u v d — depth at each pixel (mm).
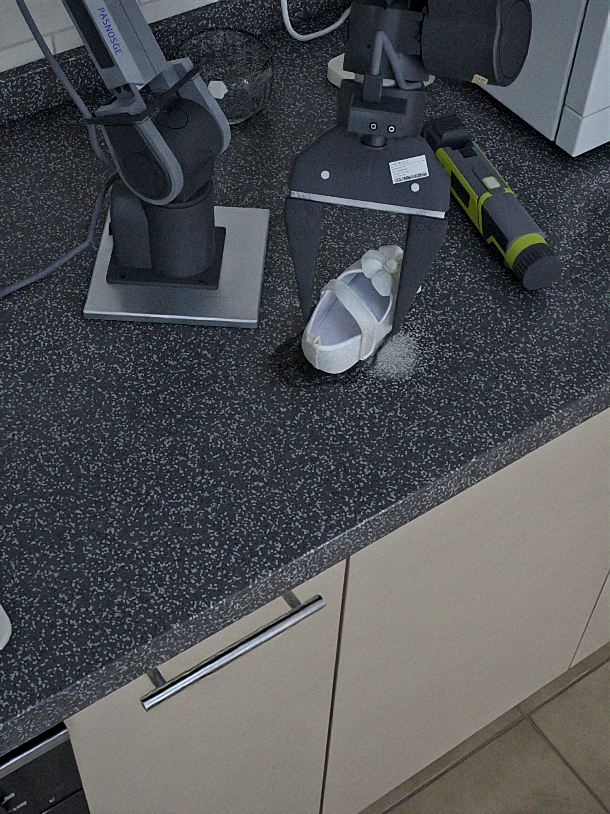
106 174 1168
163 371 999
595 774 1722
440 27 744
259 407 977
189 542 887
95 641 830
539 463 1137
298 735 1236
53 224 1117
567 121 1171
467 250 1113
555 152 1216
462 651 1368
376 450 951
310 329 840
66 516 899
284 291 1068
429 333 1039
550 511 1239
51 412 966
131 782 1067
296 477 931
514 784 1708
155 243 1030
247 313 1033
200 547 885
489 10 720
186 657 969
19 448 940
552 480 1185
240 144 1207
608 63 1114
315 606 949
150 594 857
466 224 1137
